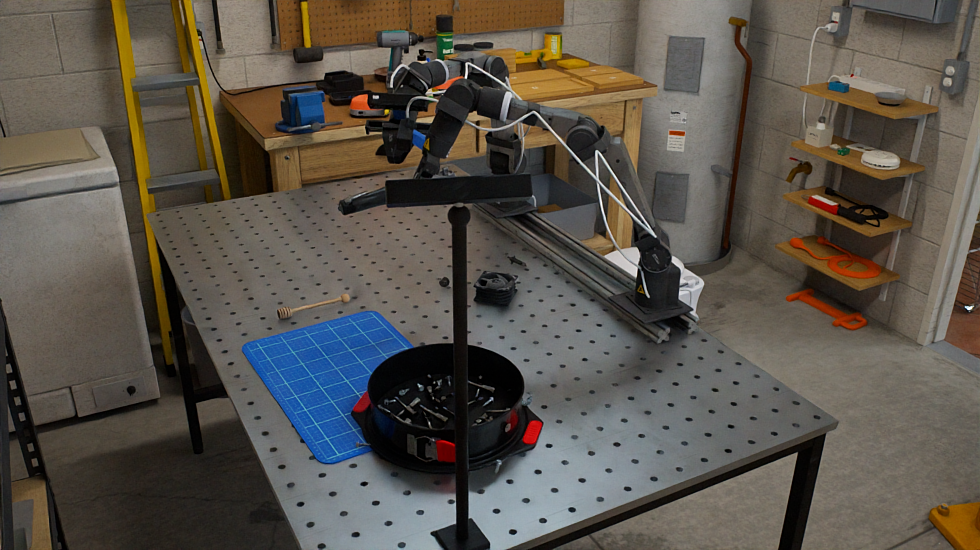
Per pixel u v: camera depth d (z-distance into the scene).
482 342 1.768
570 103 3.142
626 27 3.904
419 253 2.155
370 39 3.346
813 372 3.157
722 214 3.887
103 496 2.523
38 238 2.547
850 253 3.519
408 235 2.255
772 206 3.901
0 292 2.556
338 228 2.294
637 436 1.488
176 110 3.137
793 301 3.656
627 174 1.709
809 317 3.531
